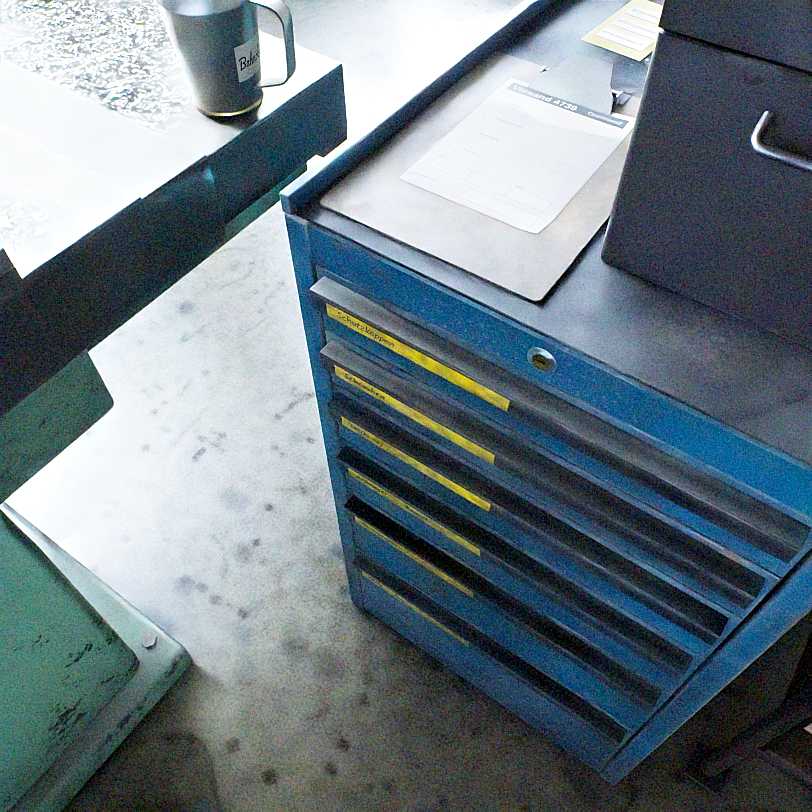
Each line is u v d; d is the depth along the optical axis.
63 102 0.845
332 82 0.926
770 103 0.470
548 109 0.765
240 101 0.836
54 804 1.177
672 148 0.528
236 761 1.259
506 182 0.695
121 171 0.768
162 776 1.246
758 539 0.561
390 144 0.733
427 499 0.899
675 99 0.503
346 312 0.691
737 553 0.628
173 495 1.566
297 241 0.701
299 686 1.332
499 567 0.868
